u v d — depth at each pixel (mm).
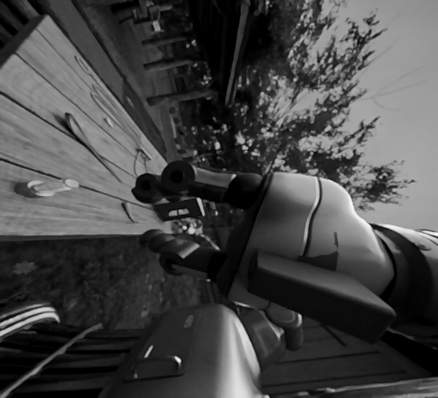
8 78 189
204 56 4005
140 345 295
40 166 196
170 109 6859
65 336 395
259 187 53
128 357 274
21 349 358
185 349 262
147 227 434
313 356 900
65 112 240
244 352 302
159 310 1433
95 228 253
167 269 95
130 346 332
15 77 198
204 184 60
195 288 2849
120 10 2654
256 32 9430
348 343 953
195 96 3328
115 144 393
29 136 194
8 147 169
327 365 833
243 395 201
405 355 851
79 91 313
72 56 323
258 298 60
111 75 1204
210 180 62
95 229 253
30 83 215
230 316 373
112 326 892
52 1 758
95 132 327
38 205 181
